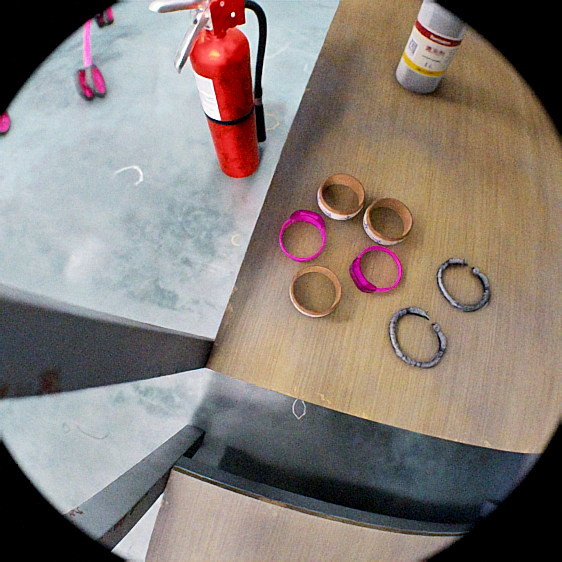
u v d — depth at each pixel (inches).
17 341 3.43
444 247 16.88
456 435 14.01
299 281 16.28
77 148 28.32
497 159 18.80
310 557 12.40
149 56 32.21
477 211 17.59
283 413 21.59
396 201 16.59
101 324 5.34
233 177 27.04
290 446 20.94
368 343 15.36
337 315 15.76
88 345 5.08
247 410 21.64
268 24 33.81
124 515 8.73
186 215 26.05
